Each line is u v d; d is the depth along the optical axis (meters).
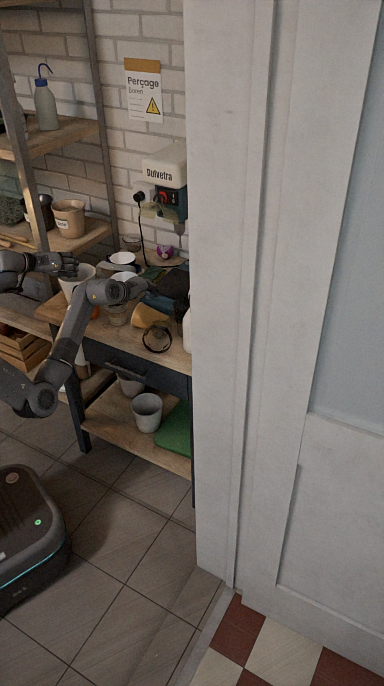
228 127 0.835
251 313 1.020
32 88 1.985
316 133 0.726
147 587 1.788
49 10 1.757
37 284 2.259
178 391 1.653
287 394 1.053
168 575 1.821
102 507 2.049
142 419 2.027
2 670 1.588
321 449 1.099
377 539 1.204
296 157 0.760
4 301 2.257
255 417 1.212
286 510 1.291
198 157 0.895
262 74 0.748
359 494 1.144
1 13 1.861
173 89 1.685
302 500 1.258
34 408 1.181
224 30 0.752
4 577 1.608
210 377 1.214
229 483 1.431
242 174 0.870
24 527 1.706
